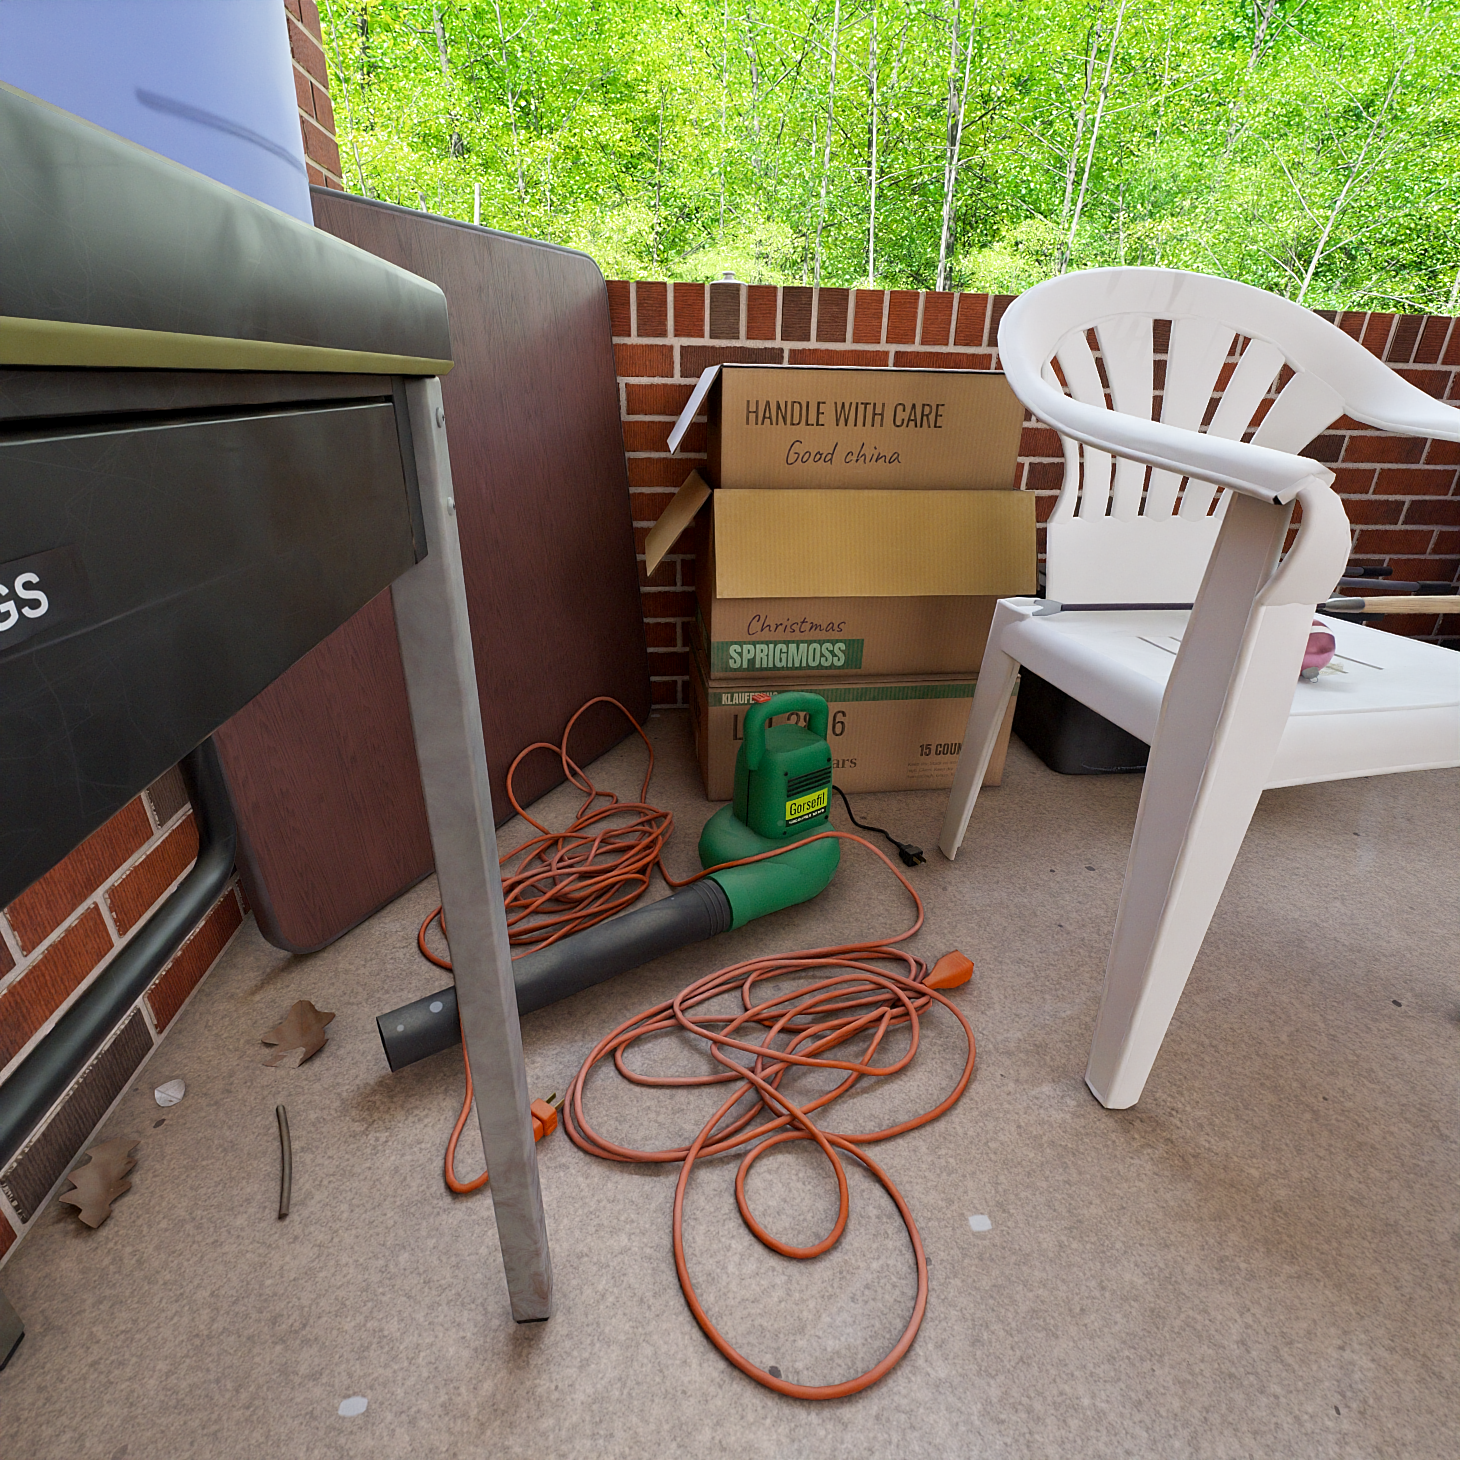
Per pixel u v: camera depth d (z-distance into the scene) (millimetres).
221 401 180
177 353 136
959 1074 847
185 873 921
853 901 1129
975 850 1259
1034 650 971
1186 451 638
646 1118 789
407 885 1122
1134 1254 670
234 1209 691
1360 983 986
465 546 1156
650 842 1196
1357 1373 586
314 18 1343
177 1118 775
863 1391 574
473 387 1137
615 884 1143
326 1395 564
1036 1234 685
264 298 166
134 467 148
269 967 978
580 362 1354
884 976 948
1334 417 1001
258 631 195
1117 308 993
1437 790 1478
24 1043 669
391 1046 785
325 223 902
